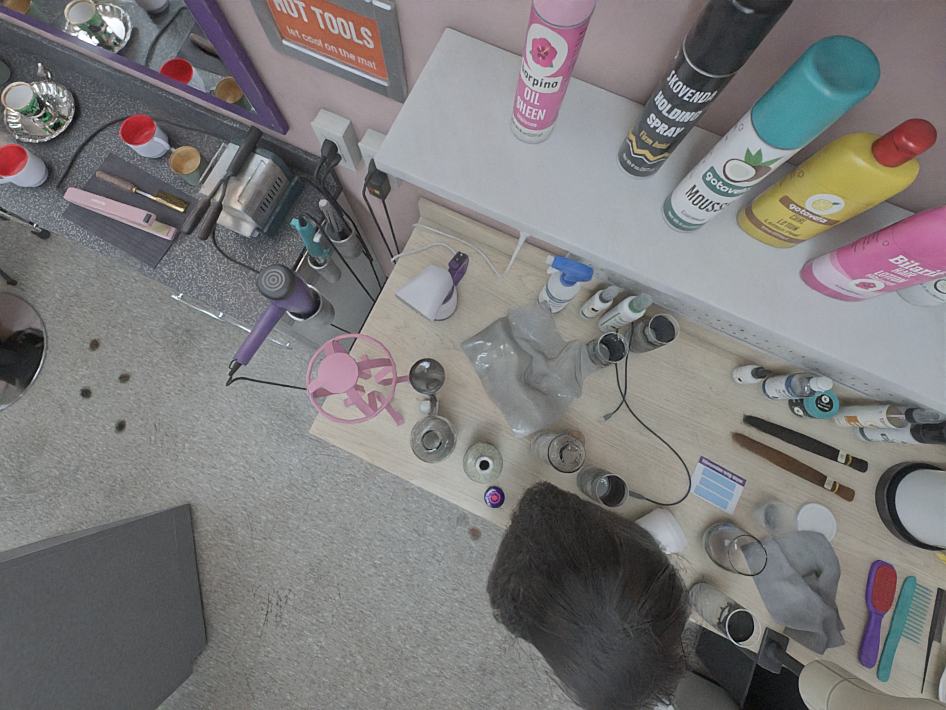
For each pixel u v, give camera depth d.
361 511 1.735
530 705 1.609
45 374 1.837
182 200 1.063
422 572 1.694
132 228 1.056
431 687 1.620
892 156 0.317
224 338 1.864
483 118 0.483
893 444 0.924
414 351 0.962
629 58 0.445
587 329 0.971
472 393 0.945
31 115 1.072
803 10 0.343
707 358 0.959
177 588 1.555
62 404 1.813
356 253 1.160
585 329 0.971
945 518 0.788
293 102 0.825
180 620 1.532
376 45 0.579
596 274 0.875
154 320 1.880
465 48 0.500
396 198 1.027
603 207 0.463
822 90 0.269
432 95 0.489
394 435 0.929
